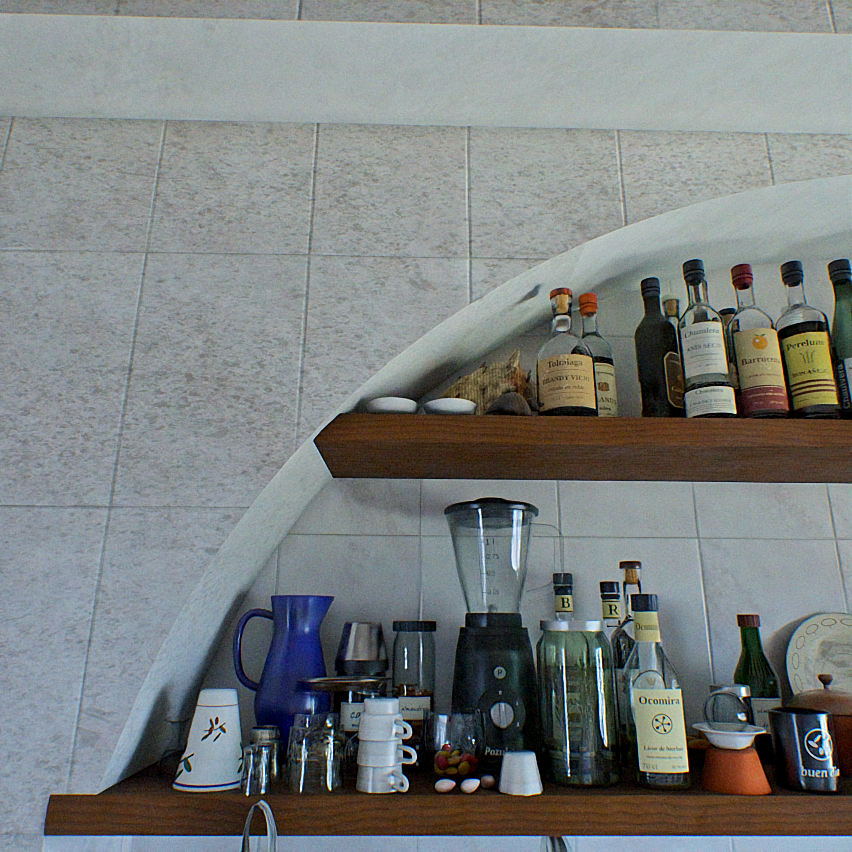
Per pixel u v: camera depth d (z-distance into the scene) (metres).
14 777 0.818
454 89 1.040
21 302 1.004
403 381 1.117
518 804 0.820
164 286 1.017
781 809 0.824
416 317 1.011
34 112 1.093
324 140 1.101
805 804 0.826
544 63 0.990
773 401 1.027
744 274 1.117
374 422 0.984
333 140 1.101
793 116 1.090
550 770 0.964
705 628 1.167
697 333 1.059
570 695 1.053
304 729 0.996
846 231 1.284
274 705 0.993
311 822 0.809
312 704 1.005
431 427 0.983
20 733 0.833
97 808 0.808
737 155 1.111
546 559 1.196
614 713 1.049
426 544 1.199
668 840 1.071
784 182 1.097
